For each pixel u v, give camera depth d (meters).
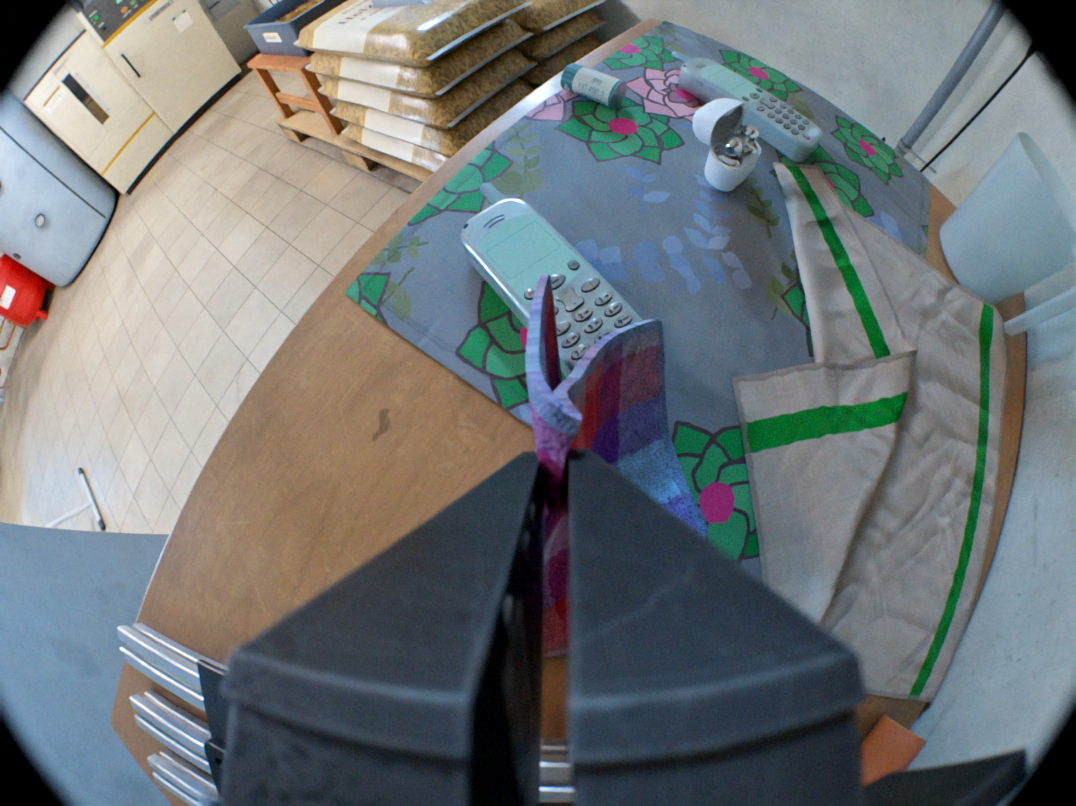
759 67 0.295
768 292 0.236
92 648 0.311
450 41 0.663
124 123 1.213
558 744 0.176
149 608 0.208
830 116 0.278
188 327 1.258
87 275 1.469
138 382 1.227
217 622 0.206
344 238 1.277
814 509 0.197
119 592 0.463
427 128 0.935
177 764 0.162
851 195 0.253
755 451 0.213
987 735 0.086
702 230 0.248
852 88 0.692
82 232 1.331
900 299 0.229
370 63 0.758
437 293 0.246
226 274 1.297
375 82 0.789
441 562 0.052
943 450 0.202
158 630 0.204
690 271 0.241
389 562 0.051
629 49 0.305
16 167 0.623
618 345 0.176
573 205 0.257
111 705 0.263
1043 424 0.173
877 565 0.191
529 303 0.215
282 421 0.236
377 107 0.900
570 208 0.256
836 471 0.197
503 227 0.228
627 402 0.197
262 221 1.343
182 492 1.106
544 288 0.161
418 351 0.240
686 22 0.852
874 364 0.214
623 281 0.242
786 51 0.739
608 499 0.072
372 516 0.219
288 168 1.408
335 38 0.689
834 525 0.188
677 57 0.282
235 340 1.220
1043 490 0.151
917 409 0.211
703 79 0.259
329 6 0.801
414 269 0.252
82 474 1.135
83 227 1.323
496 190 0.244
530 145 0.273
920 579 0.184
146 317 1.303
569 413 0.104
